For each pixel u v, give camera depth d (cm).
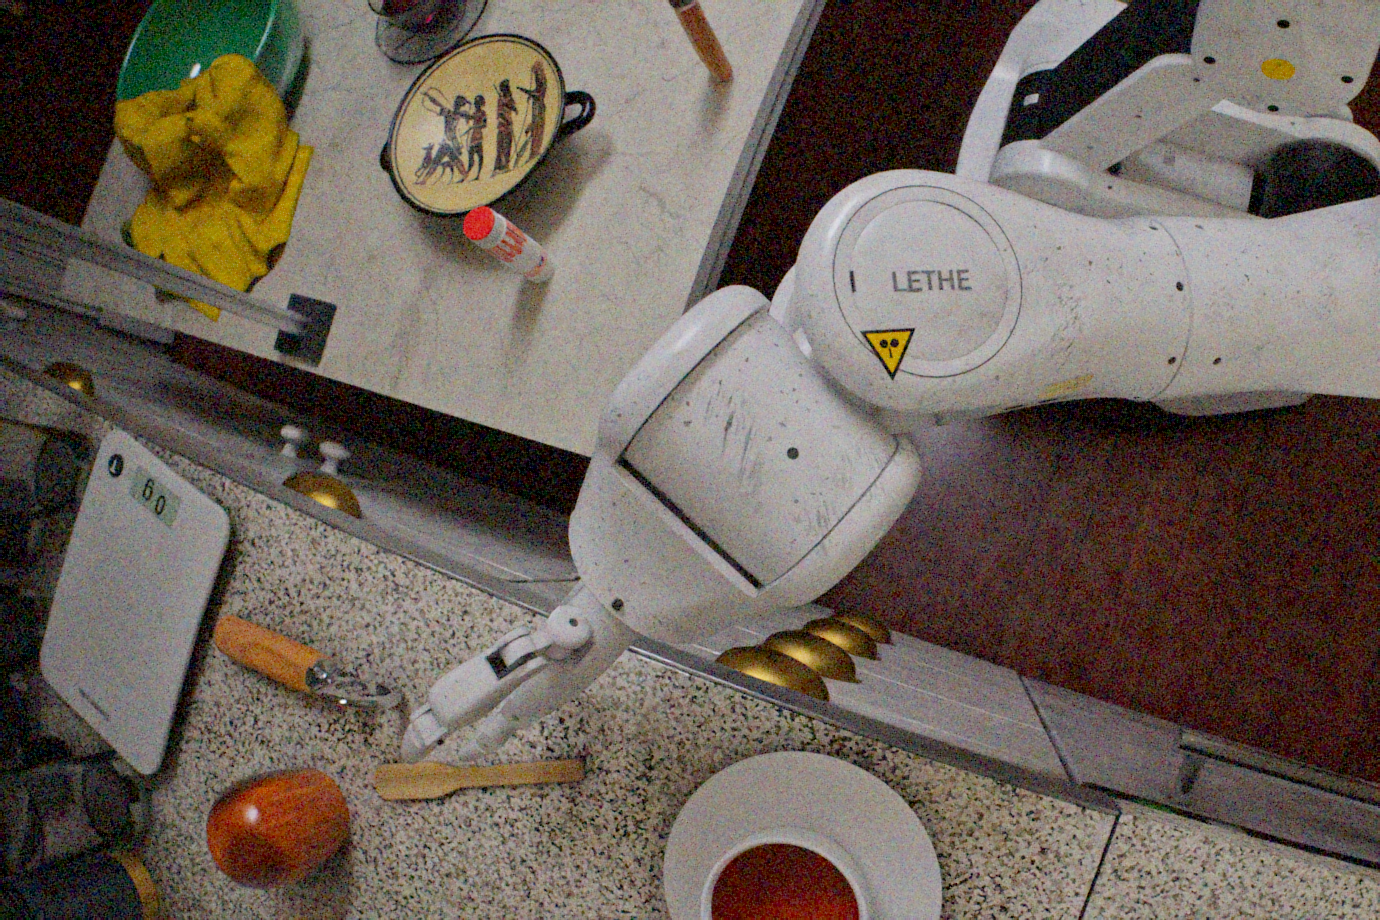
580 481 138.6
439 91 62.3
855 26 141.7
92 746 46.2
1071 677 137.5
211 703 46.3
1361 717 137.2
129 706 44.5
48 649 44.6
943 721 68.5
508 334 67.0
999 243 26.6
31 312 105.3
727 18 68.1
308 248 67.4
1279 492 138.6
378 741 46.3
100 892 40.8
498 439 138.9
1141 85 75.3
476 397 66.8
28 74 143.0
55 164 141.8
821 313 24.8
